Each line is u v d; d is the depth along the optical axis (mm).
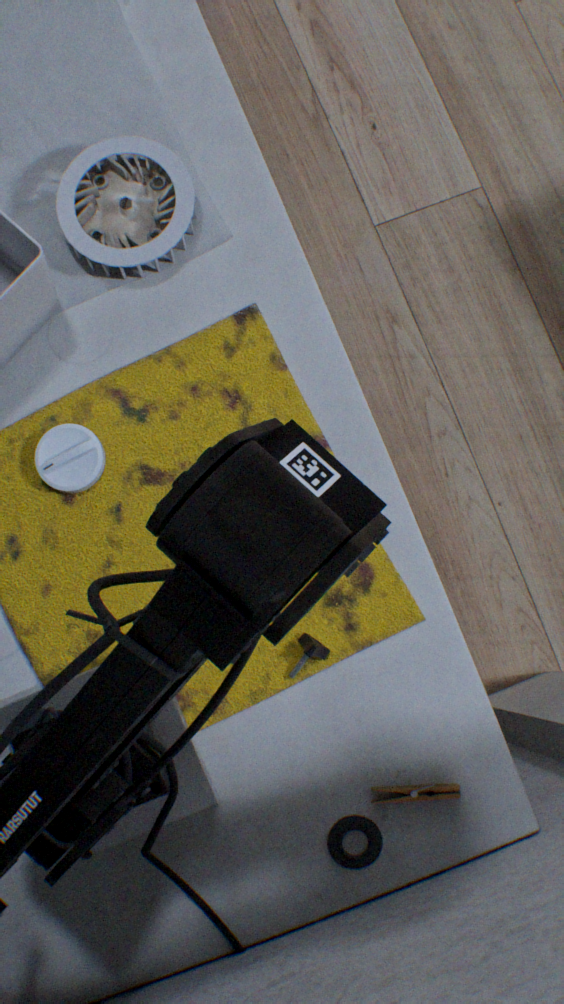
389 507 1159
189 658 681
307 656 1132
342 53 2170
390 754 1134
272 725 1138
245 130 1199
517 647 2057
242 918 1119
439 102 2159
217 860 1125
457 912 963
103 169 1177
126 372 1172
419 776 1132
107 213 1172
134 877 1124
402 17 2177
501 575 2070
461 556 2074
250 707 1140
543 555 2073
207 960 1116
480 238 2132
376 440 1165
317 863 1124
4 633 1149
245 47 2172
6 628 1149
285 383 1169
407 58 2168
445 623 1147
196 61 1207
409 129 2153
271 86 2164
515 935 837
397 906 1065
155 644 687
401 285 2124
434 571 1152
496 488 2086
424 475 2088
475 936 875
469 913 946
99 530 1157
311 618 1146
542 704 1627
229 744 1137
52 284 1108
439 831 1127
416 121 2155
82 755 733
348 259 2129
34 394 1172
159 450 1164
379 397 2103
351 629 1145
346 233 2134
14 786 762
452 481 2087
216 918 1113
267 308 1179
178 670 686
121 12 1212
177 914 1120
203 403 1169
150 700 700
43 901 1122
